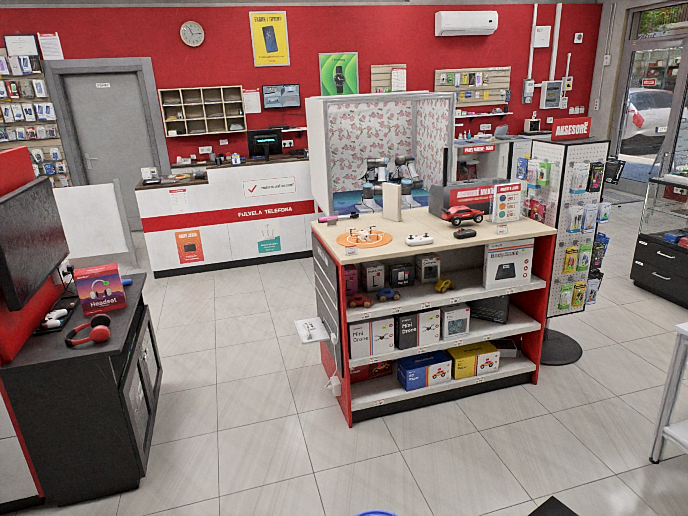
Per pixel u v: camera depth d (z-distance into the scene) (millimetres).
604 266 4448
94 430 2012
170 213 4496
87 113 5712
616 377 2832
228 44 5788
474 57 6695
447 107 3933
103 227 4767
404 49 6390
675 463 2197
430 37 6431
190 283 4530
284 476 2232
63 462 2023
